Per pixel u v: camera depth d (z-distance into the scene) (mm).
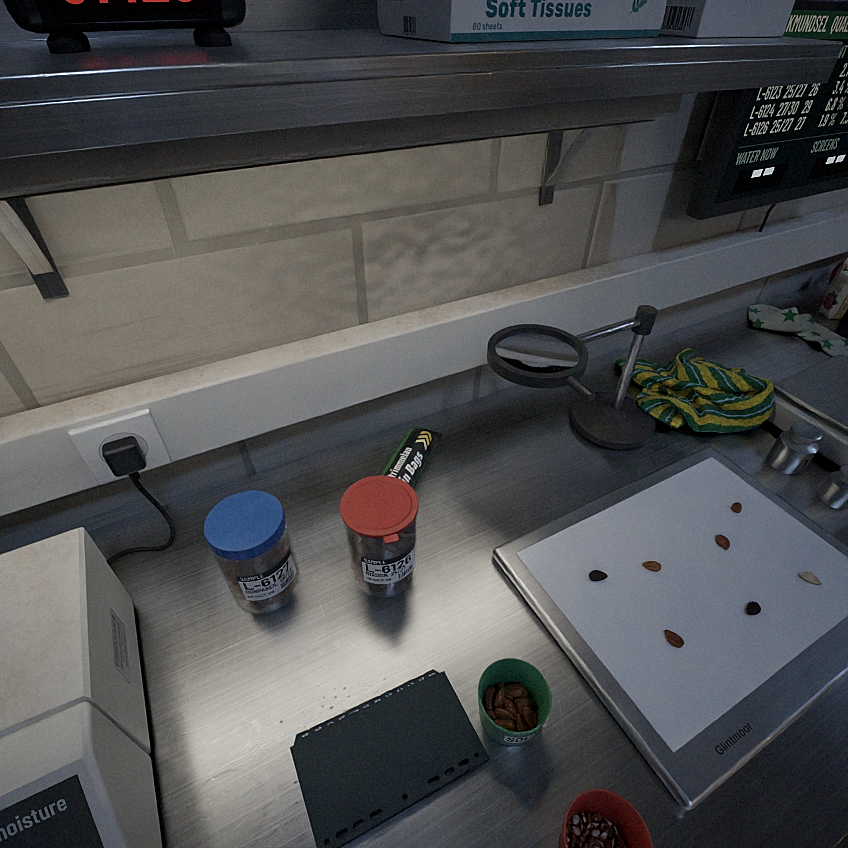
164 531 695
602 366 1008
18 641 423
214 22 329
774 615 584
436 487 761
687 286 955
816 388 844
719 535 662
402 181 625
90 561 504
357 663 562
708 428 839
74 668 407
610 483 770
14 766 354
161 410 591
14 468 547
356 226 632
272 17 462
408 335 703
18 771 352
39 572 474
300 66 282
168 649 571
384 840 443
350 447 826
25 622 436
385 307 721
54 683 398
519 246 772
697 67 412
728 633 567
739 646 556
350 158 579
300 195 577
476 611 610
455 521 713
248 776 479
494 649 575
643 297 909
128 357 590
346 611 609
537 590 609
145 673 550
